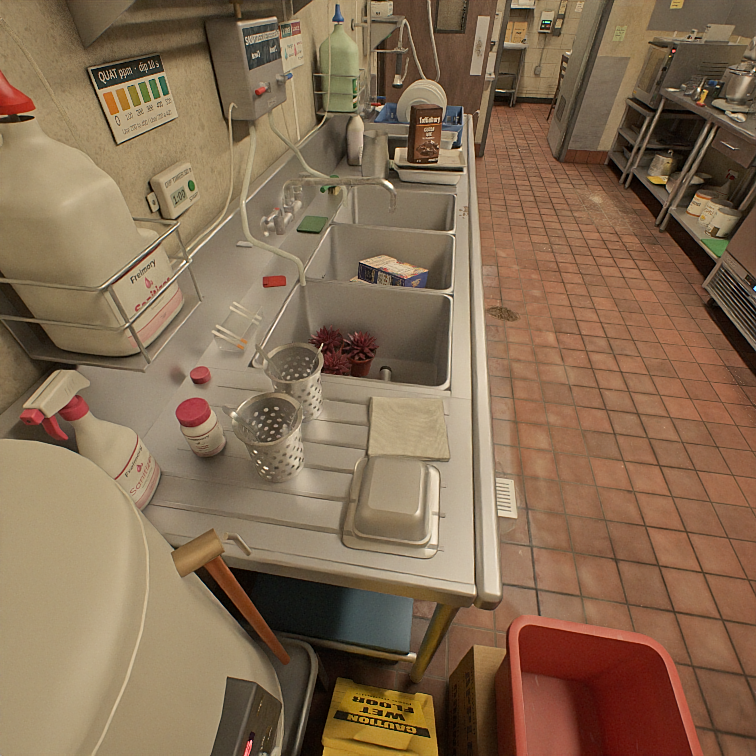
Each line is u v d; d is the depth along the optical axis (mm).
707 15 3932
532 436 1927
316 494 707
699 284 2958
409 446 777
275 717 557
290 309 1161
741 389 2179
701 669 1274
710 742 1150
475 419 824
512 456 1842
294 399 691
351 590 1155
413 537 629
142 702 289
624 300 2788
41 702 228
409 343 1322
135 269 539
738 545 1562
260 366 943
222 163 1037
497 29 4137
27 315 575
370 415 834
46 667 236
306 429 812
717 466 1822
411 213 1836
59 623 251
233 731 431
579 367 2285
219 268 1000
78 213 447
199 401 713
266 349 1017
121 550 301
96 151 657
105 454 589
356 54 1600
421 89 2117
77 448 637
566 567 1492
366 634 1078
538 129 6159
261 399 694
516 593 1425
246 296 1153
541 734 810
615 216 3826
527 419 2002
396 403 848
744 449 1892
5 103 411
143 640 289
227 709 444
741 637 1339
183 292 865
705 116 3075
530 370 2260
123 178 719
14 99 416
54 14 562
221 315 1038
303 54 1499
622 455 1856
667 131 4364
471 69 3636
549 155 5201
